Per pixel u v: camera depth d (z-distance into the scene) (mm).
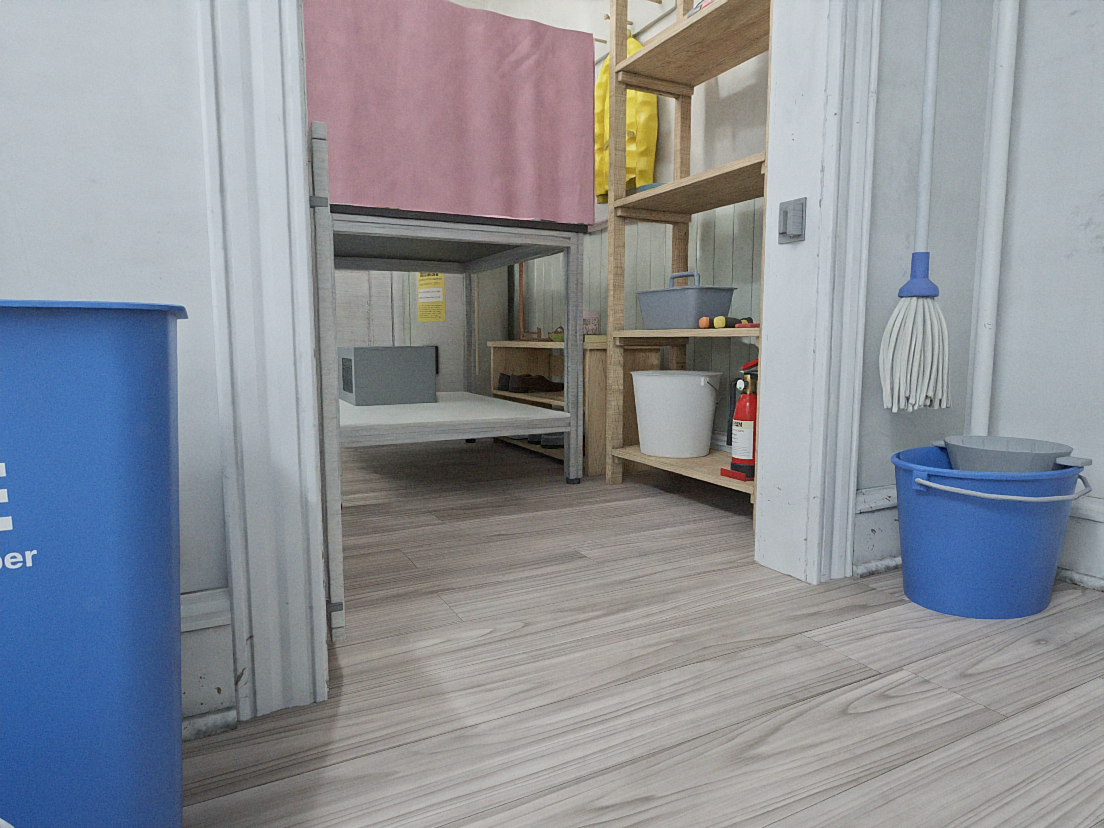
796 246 1297
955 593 1153
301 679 876
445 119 1866
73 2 714
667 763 760
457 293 3314
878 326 1352
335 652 1030
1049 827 660
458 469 2465
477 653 1026
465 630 1107
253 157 794
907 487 1189
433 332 3368
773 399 1370
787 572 1362
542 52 1977
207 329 803
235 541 820
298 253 820
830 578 1339
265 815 678
